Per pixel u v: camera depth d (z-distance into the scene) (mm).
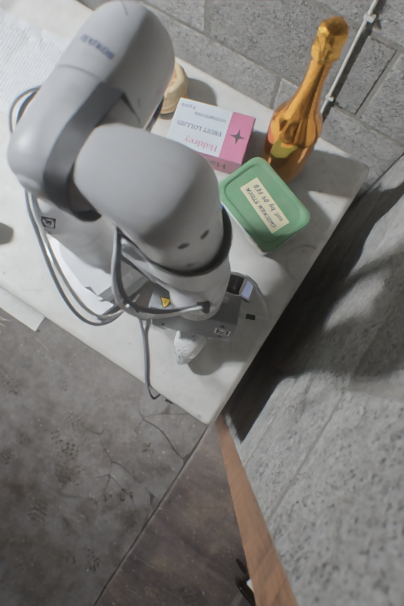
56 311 726
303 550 306
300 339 821
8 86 798
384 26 727
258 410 788
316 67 491
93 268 644
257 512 537
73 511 1469
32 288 733
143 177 248
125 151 250
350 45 796
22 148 261
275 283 730
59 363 1554
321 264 1190
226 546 1446
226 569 1434
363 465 303
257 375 1062
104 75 267
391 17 710
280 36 876
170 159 252
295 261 736
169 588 1426
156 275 399
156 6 1015
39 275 737
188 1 940
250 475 573
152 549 1447
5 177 767
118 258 351
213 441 1505
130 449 1502
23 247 745
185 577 1431
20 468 1494
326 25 441
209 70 1128
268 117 781
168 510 1469
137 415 1521
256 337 716
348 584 236
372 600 214
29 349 1563
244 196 684
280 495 425
